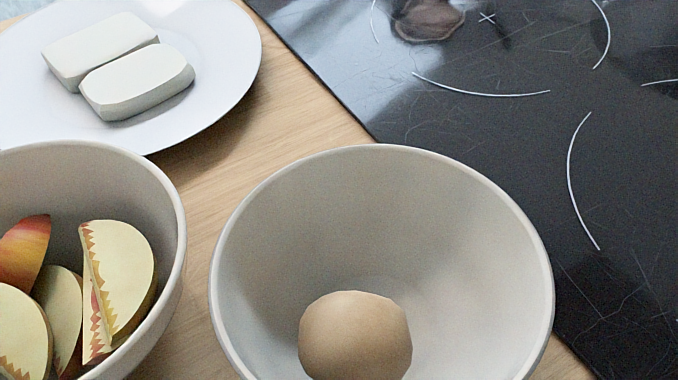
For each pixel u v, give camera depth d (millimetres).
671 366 269
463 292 282
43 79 409
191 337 288
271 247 278
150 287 261
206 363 279
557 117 377
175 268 237
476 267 278
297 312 282
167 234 281
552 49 422
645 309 288
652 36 430
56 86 404
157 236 290
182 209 257
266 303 271
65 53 402
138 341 218
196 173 358
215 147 372
